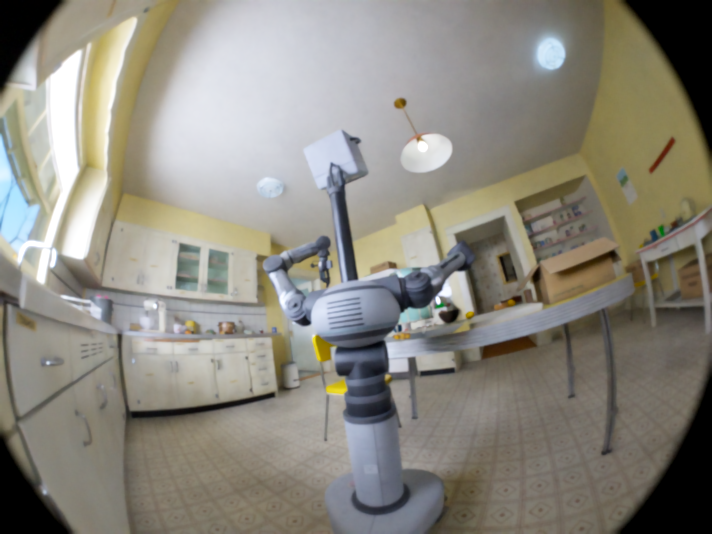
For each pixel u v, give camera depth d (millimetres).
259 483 725
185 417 1503
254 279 3160
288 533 384
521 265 2536
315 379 3602
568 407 659
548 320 506
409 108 1639
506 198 2745
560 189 2279
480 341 653
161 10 311
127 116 892
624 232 1251
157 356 1545
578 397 673
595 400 519
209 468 771
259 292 3502
